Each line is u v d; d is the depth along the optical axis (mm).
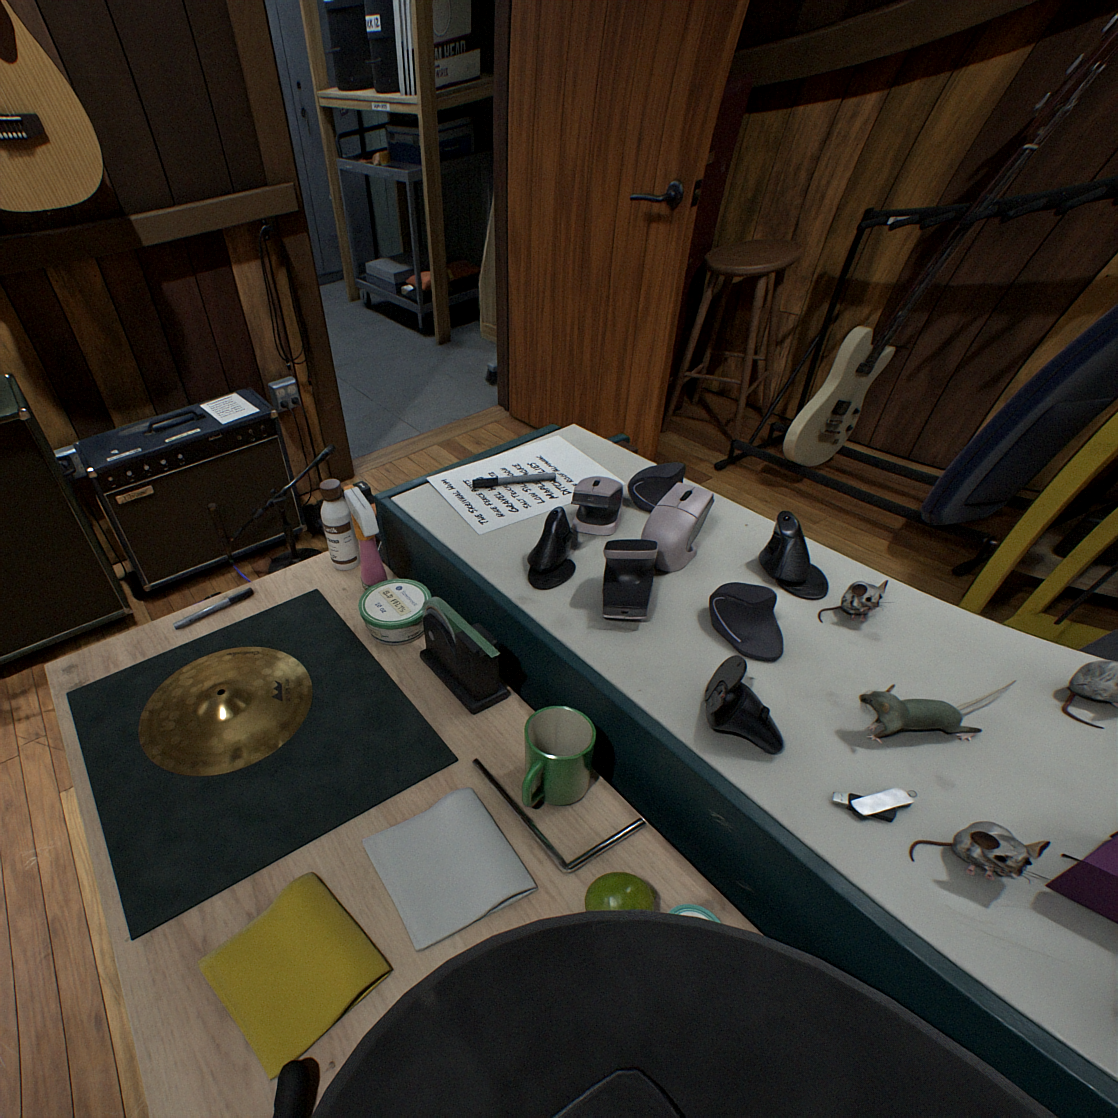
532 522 1105
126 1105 1348
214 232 2301
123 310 2296
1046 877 619
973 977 569
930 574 2176
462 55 3467
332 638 1078
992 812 662
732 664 770
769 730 714
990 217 2165
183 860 815
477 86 3517
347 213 4451
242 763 910
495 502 1160
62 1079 1398
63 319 2230
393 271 4386
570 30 2251
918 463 2636
